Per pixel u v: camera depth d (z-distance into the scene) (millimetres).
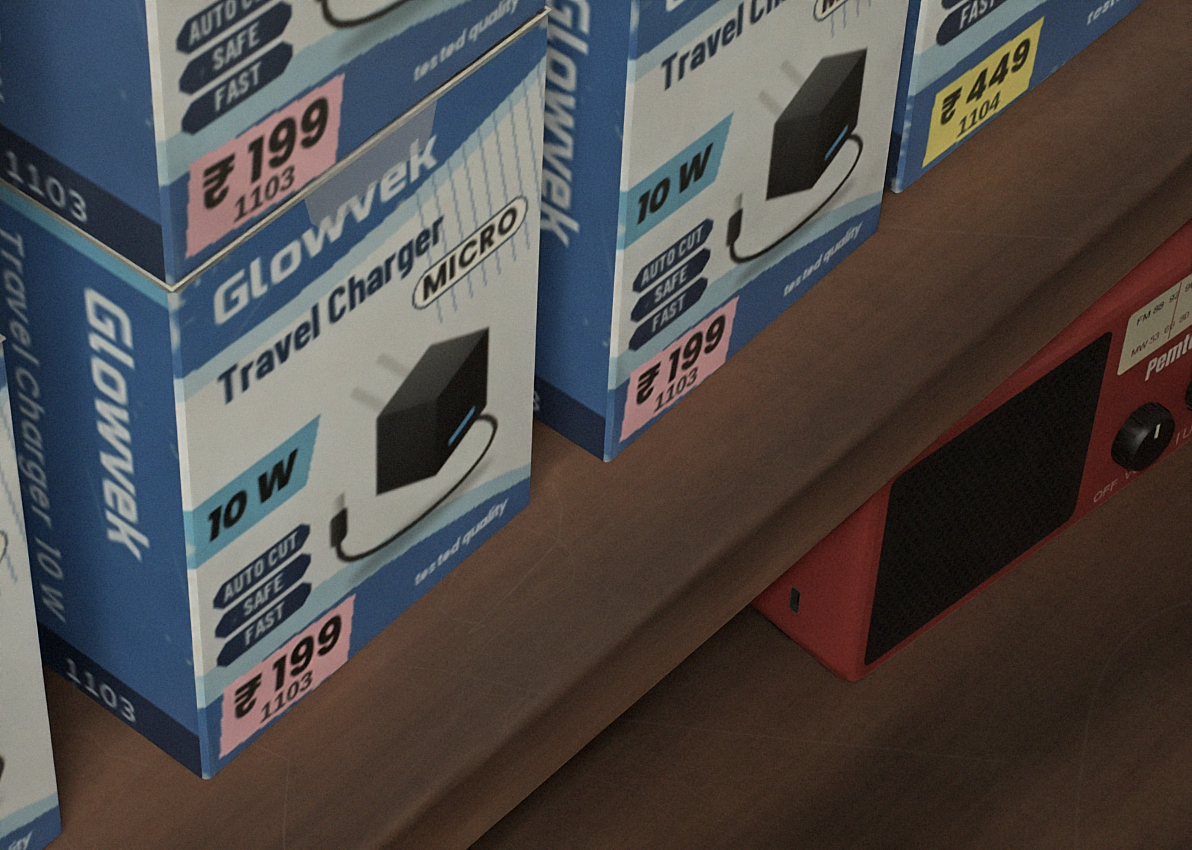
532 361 432
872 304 482
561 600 442
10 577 374
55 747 422
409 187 385
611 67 410
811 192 465
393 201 384
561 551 447
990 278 487
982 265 488
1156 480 900
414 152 382
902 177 495
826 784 826
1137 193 501
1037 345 499
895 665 853
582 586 443
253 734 422
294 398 388
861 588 816
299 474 397
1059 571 877
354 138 371
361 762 422
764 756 831
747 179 447
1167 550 883
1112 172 503
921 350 476
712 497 455
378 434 407
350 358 393
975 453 817
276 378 382
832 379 471
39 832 407
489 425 431
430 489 426
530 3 387
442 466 425
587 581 444
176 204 349
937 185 500
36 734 395
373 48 364
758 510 454
